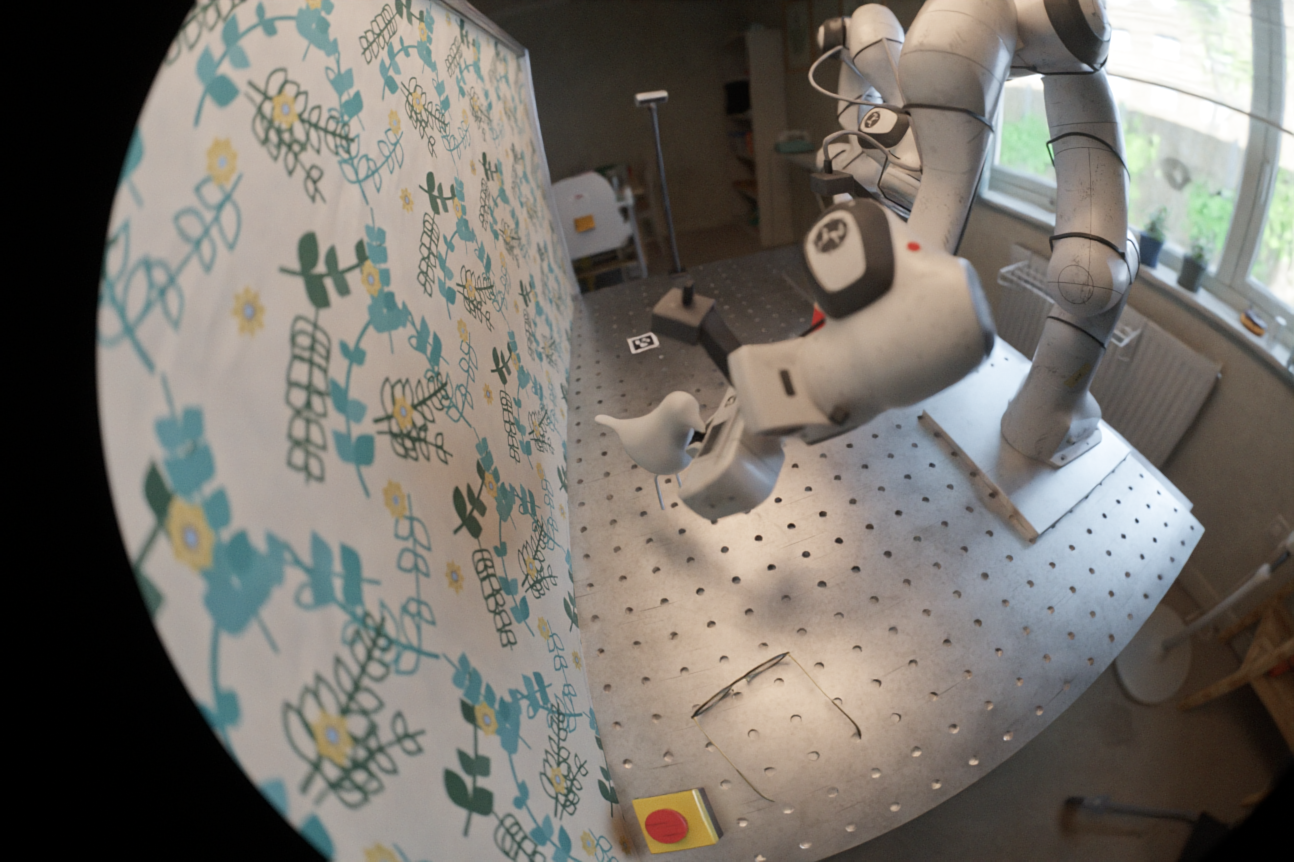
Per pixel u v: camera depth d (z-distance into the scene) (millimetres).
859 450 672
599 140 3115
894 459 649
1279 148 365
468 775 110
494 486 365
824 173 482
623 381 868
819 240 312
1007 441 627
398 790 55
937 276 257
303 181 127
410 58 249
